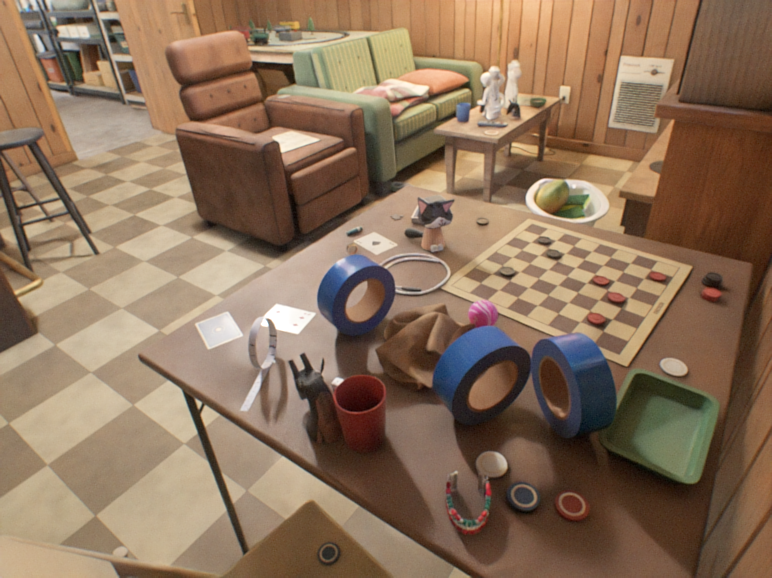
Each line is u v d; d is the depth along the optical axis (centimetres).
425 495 59.9
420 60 380.9
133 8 398.7
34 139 233.1
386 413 71.1
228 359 82.5
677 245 112.2
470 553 53.8
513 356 64.4
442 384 64.2
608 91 331.4
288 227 250.9
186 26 377.1
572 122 355.5
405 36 366.1
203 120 267.9
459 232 115.8
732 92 93.0
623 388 69.4
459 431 67.8
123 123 502.8
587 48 326.6
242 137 231.3
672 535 54.1
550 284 95.7
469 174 336.9
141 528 133.9
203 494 142.1
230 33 270.9
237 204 254.4
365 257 83.9
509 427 67.9
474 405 66.9
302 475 146.0
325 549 82.7
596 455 63.4
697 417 67.0
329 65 310.0
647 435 65.0
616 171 329.8
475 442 66.1
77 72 644.8
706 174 101.7
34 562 52.3
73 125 509.0
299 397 74.5
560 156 358.1
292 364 66.6
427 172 343.6
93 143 448.3
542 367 67.9
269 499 139.9
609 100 333.8
